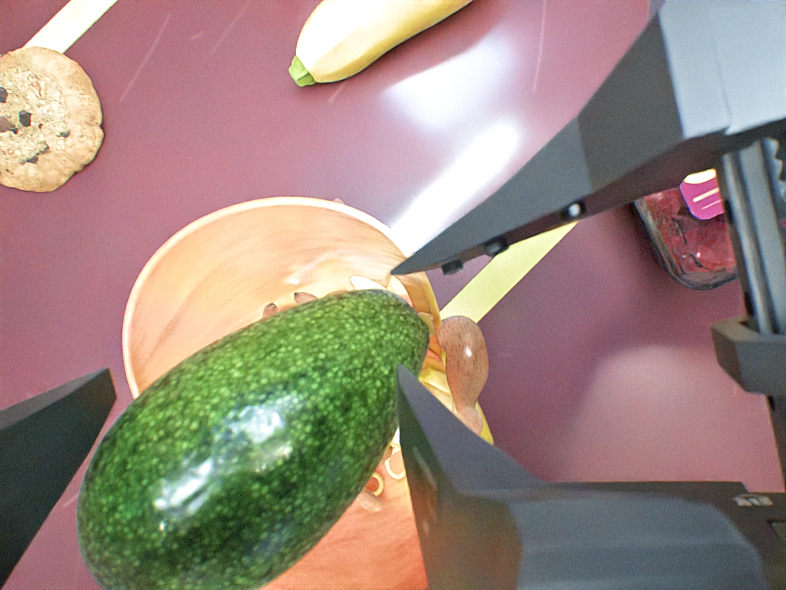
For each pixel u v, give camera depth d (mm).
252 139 306
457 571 73
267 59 306
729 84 71
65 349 308
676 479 296
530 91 301
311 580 256
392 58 304
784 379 76
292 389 112
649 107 74
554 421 299
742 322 101
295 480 106
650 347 297
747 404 295
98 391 115
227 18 307
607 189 91
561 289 299
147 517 98
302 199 237
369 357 126
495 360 300
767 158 85
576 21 300
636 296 298
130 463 102
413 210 302
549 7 301
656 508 51
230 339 124
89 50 309
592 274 299
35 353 309
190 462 100
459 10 303
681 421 296
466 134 302
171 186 307
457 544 72
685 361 297
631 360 298
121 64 309
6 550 90
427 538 92
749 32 70
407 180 303
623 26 300
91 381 112
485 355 213
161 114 308
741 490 114
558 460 298
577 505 51
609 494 58
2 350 309
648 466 297
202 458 101
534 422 299
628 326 298
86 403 110
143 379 245
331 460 112
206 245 253
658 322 297
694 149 78
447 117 302
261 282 281
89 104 300
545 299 300
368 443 121
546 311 299
